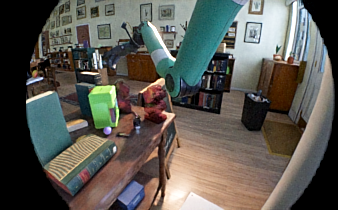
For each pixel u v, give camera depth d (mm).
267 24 3151
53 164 366
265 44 3326
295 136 1875
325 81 185
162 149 869
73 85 3867
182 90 399
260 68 3563
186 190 1133
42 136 389
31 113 346
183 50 340
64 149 476
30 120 343
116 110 667
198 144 1714
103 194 357
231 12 253
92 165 402
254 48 3454
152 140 605
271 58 3383
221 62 2214
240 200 1039
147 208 819
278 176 1243
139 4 4103
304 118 1965
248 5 3154
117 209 789
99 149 460
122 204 768
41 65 4440
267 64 3016
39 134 377
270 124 2206
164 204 1007
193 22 291
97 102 611
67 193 333
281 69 2365
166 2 3815
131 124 718
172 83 406
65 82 4162
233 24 3423
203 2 254
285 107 2549
